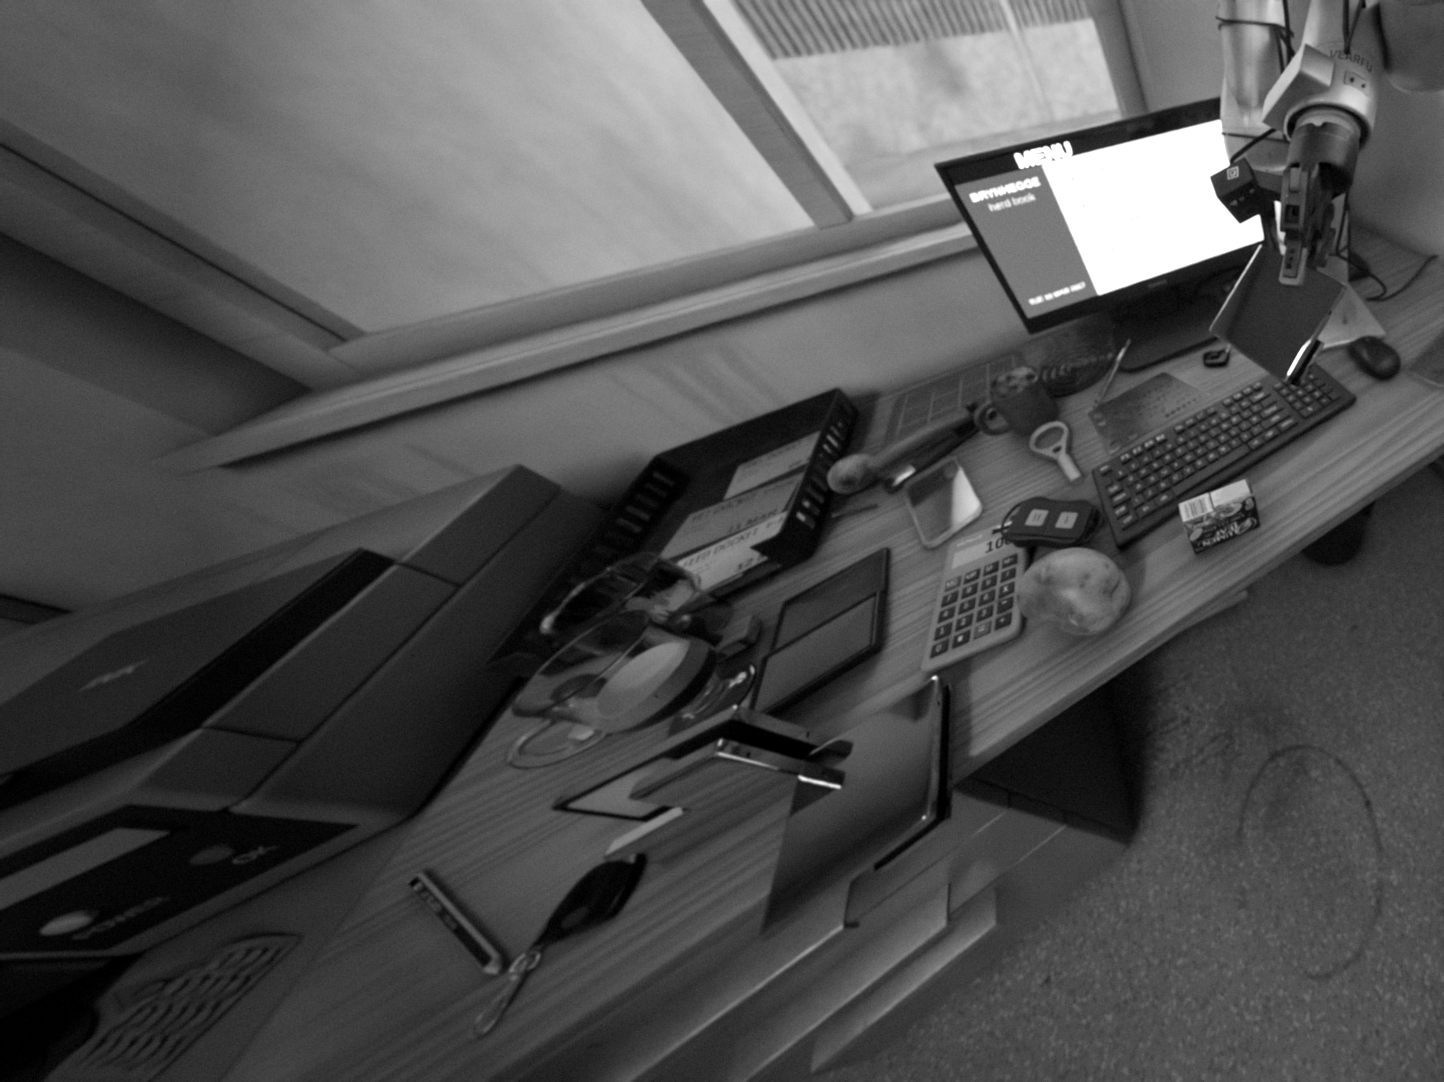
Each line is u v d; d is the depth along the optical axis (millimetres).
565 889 351
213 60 1011
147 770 332
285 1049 304
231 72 1028
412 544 490
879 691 437
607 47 2094
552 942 324
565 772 415
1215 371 784
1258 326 413
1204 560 504
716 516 647
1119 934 727
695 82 2602
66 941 342
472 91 1482
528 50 1723
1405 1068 605
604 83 1995
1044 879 647
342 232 1088
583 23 2020
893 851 336
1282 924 715
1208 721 938
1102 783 762
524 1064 293
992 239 678
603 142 1869
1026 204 677
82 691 359
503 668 453
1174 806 841
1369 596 1098
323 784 388
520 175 1516
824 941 382
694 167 2312
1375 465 579
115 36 908
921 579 529
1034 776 573
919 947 476
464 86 1466
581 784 321
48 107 816
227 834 360
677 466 714
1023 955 723
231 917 384
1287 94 431
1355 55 428
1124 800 823
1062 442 673
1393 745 871
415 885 359
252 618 397
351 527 527
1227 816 821
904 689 436
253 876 380
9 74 795
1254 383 714
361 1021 310
